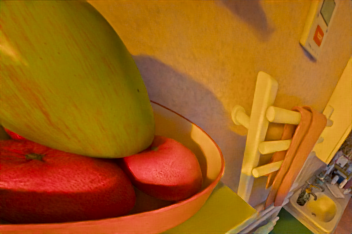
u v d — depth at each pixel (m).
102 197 0.092
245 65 0.240
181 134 0.164
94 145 0.084
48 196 0.076
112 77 0.074
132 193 0.113
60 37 0.059
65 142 0.078
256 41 0.229
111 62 0.073
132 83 0.083
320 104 0.549
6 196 0.069
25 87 0.060
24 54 0.056
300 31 0.279
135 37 0.141
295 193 1.119
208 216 0.179
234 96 0.260
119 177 0.101
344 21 0.356
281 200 0.541
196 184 0.144
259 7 0.203
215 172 0.146
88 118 0.074
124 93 0.081
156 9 0.140
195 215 0.172
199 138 0.162
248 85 0.267
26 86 0.060
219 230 0.174
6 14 0.051
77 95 0.068
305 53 0.325
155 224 0.098
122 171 0.107
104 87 0.073
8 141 0.078
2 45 0.053
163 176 0.117
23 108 0.064
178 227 0.155
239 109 0.277
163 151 0.121
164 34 0.154
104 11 0.121
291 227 1.099
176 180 0.124
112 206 0.099
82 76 0.066
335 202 1.339
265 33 0.232
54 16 0.057
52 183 0.076
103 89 0.073
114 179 0.098
